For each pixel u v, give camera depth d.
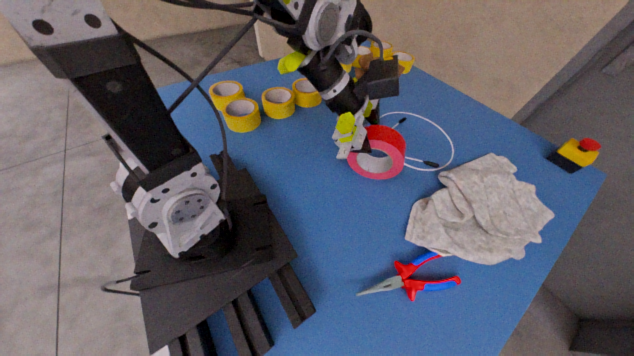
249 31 2.995
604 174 0.555
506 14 0.644
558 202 0.489
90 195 1.284
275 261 0.331
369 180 0.497
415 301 0.348
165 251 0.261
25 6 0.088
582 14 0.527
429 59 0.902
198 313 0.284
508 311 0.346
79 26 0.103
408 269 0.357
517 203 0.453
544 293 1.089
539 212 0.455
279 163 0.513
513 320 0.338
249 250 0.329
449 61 0.840
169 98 0.647
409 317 0.333
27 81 1.975
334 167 0.515
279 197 0.455
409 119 0.651
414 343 0.313
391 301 0.346
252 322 0.286
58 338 0.869
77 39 0.105
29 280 0.990
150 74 2.160
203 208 0.238
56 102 1.807
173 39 2.701
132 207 0.191
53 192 1.281
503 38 0.675
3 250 1.063
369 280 0.364
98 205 1.247
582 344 0.921
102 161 1.447
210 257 0.311
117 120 0.133
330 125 0.611
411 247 0.404
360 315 0.332
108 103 0.125
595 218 0.813
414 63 0.967
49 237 1.117
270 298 0.339
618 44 0.604
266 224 0.357
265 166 0.505
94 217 1.200
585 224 0.847
